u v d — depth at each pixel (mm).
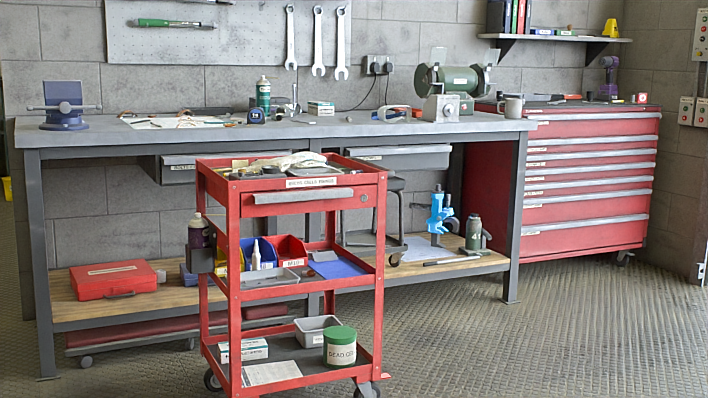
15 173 2922
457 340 2960
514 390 2533
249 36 3208
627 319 3241
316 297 2947
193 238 2137
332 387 2523
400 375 2629
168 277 2979
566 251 3764
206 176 2329
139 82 3061
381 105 3593
